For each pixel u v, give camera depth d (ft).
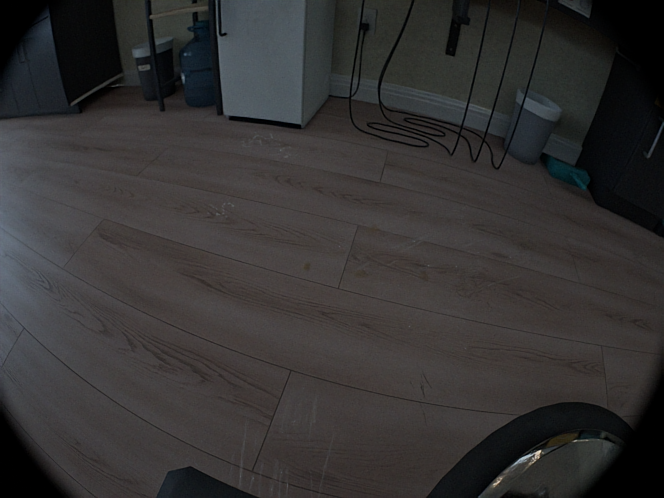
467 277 2.279
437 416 1.566
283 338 1.888
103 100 4.707
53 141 3.668
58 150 3.444
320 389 1.678
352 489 1.279
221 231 2.469
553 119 3.036
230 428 1.475
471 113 4.049
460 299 2.139
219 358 1.760
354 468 1.364
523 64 3.268
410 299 2.129
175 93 4.613
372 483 1.303
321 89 3.892
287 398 1.629
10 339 1.535
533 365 1.760
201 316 1.944
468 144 3.777
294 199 2.774
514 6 2.738
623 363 1.668
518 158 3.631
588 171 3.454
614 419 1.333
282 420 1.537
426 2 3.149
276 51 2.962
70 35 3.298
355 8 3.483
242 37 2.908
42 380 1.411
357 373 1.755
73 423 1.285
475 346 1.881
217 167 3.072
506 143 3.739
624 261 2.496
